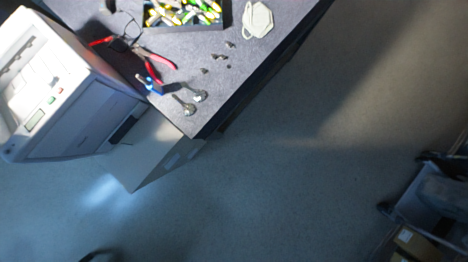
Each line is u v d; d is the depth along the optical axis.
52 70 0.332
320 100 1.301
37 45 0.347
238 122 1.297
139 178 0.533
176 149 0.618
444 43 1.327
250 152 1.276
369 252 1.196
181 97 0.423
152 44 0.437
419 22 1.347
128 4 0.450
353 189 1.239
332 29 1.352
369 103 1.293
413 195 1.142
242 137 1.287
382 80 1.308
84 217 1.253
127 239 1.234
